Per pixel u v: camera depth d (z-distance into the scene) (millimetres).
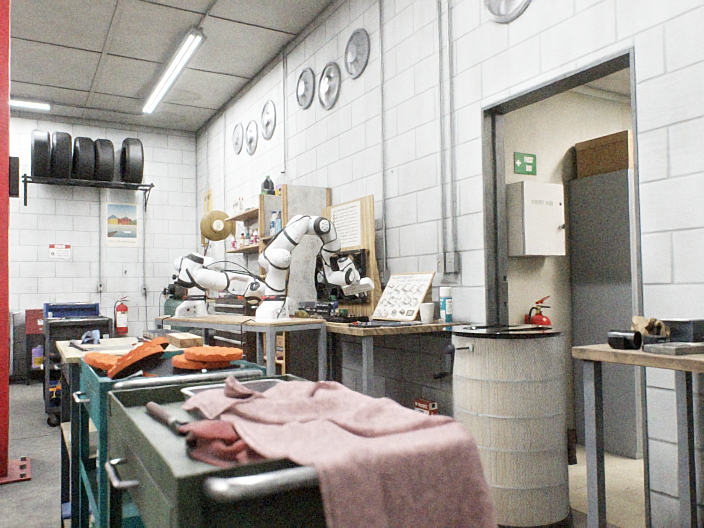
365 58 4117
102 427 1412
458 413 2561
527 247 3513
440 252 3402
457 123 3273
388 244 3891
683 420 2059
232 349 1671
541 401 2390
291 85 5330
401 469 737
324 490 681
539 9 2748
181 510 683
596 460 1800
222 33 5145
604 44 2437
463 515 788
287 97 5419
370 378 2834
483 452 2439
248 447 862
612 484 3076
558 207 3664
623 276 3575
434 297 3451
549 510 2380
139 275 7861
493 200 3096
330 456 720
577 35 2557
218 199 7358
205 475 702
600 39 2454
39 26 4953
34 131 6805
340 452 725
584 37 2525
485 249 3066
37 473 3422
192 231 8242
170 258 8075
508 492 2380
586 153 3872
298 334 4432
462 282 3228
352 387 4315
